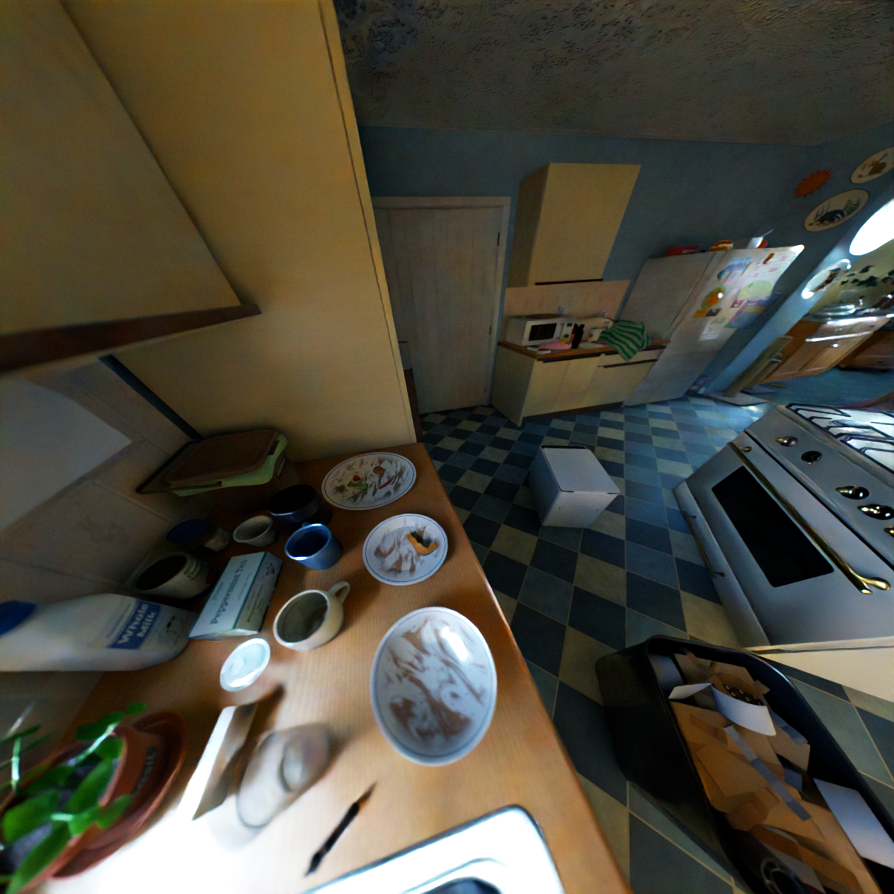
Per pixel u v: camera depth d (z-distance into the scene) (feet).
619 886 0.732
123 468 1.549
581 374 6.891
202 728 1.046
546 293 6.930
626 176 4.769
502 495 5.378
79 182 0.736
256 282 1.541
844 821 1.339
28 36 0.706
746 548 3.076
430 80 3.385
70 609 0.957
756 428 3.453
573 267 5.733
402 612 1.382
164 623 1.222
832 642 2.123
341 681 1.150
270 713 1.073
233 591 1.333
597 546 4.244
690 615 3.322
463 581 1.509
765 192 6.394
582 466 4.170
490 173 4.982
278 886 0.758
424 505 2.052
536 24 2.732
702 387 9.187
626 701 2.244
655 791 1.830
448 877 0.763
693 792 1.519
